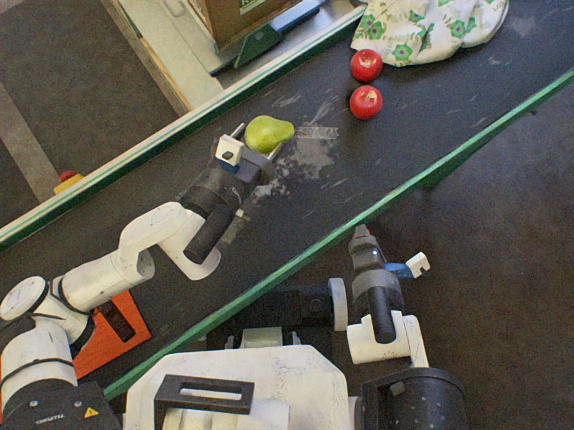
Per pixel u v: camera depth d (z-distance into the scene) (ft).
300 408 1.725
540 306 6.207
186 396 1.384
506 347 6.105
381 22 3.965
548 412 5.956
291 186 3.800
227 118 3.910
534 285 6.259
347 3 5.089
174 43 4.993
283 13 4.827
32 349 2.146
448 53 3.926
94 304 2.498
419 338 2.526
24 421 1.699
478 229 6.401
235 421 1.390
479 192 6.500
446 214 6.440
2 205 6.427
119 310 3.582
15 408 1.755
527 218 6.432
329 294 6.087
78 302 2.463
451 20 3.886
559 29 4.073
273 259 3.686
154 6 5.076
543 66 4.006
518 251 6.345
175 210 2.297
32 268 3.668
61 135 6.619
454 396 1.802
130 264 2.363
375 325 2.491
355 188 3.798
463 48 4.037
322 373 1.776
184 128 3.815
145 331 3.567
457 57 4.021
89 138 6.615
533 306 6.206
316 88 3.963
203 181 2.489
